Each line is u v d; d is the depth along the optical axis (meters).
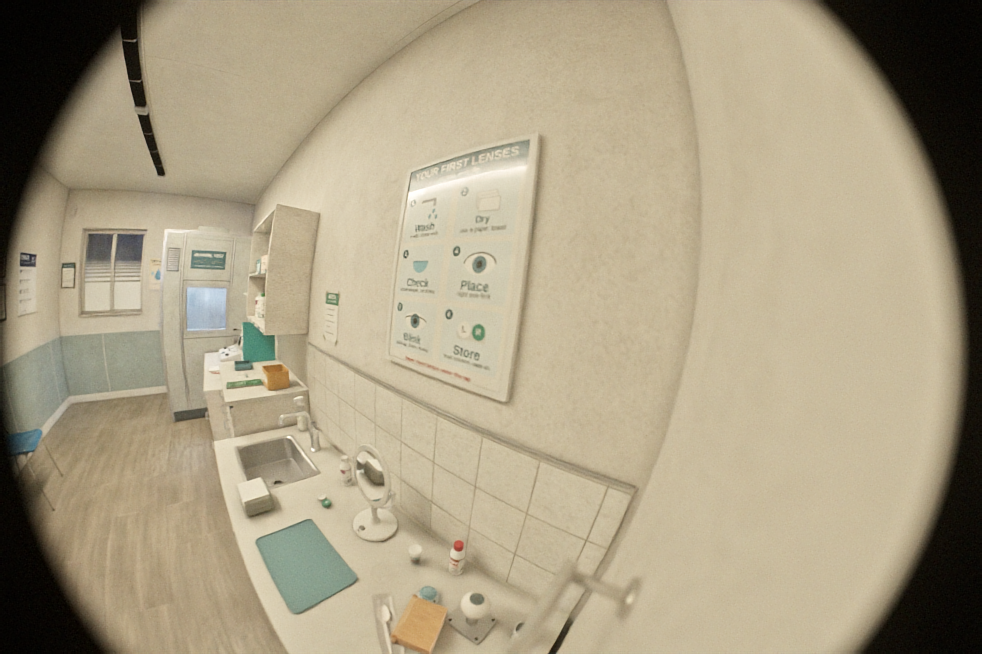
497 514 0.610
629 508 0.434
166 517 0.866
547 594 0.173
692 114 0.305
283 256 1.079
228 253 2.095
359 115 0.962
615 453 0.453
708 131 0.213
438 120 0.661
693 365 0.292
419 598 0.491
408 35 0.705
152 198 1.618
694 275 0.358
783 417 0.063
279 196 1.828
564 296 0.498
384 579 0.563
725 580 0.057
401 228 0.744
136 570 0.439
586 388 0.483
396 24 0.634
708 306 0.250
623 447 0.444
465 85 0.594
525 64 0.480
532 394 0.550
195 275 1.847
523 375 0.560
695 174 0.330
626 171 0.401
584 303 0.476
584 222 0.461
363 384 0.925
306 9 0.446
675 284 0.379
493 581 0.612
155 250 1.859
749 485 0.073
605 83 0.385
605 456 0.464
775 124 0.058
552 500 0.522
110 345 1.504
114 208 1.202
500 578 0.618
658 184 0.372
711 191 0.241
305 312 1.239
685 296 0.371
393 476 0.863
